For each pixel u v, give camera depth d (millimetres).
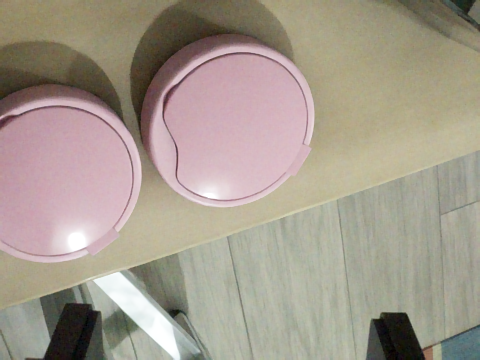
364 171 407
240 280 1345
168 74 338
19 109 316
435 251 1472
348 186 407
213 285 1330
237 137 350
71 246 345
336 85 383
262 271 1353
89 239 347
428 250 1465
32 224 333
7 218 329
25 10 319
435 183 1411
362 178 408
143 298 1129
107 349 753
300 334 1435
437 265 1488
